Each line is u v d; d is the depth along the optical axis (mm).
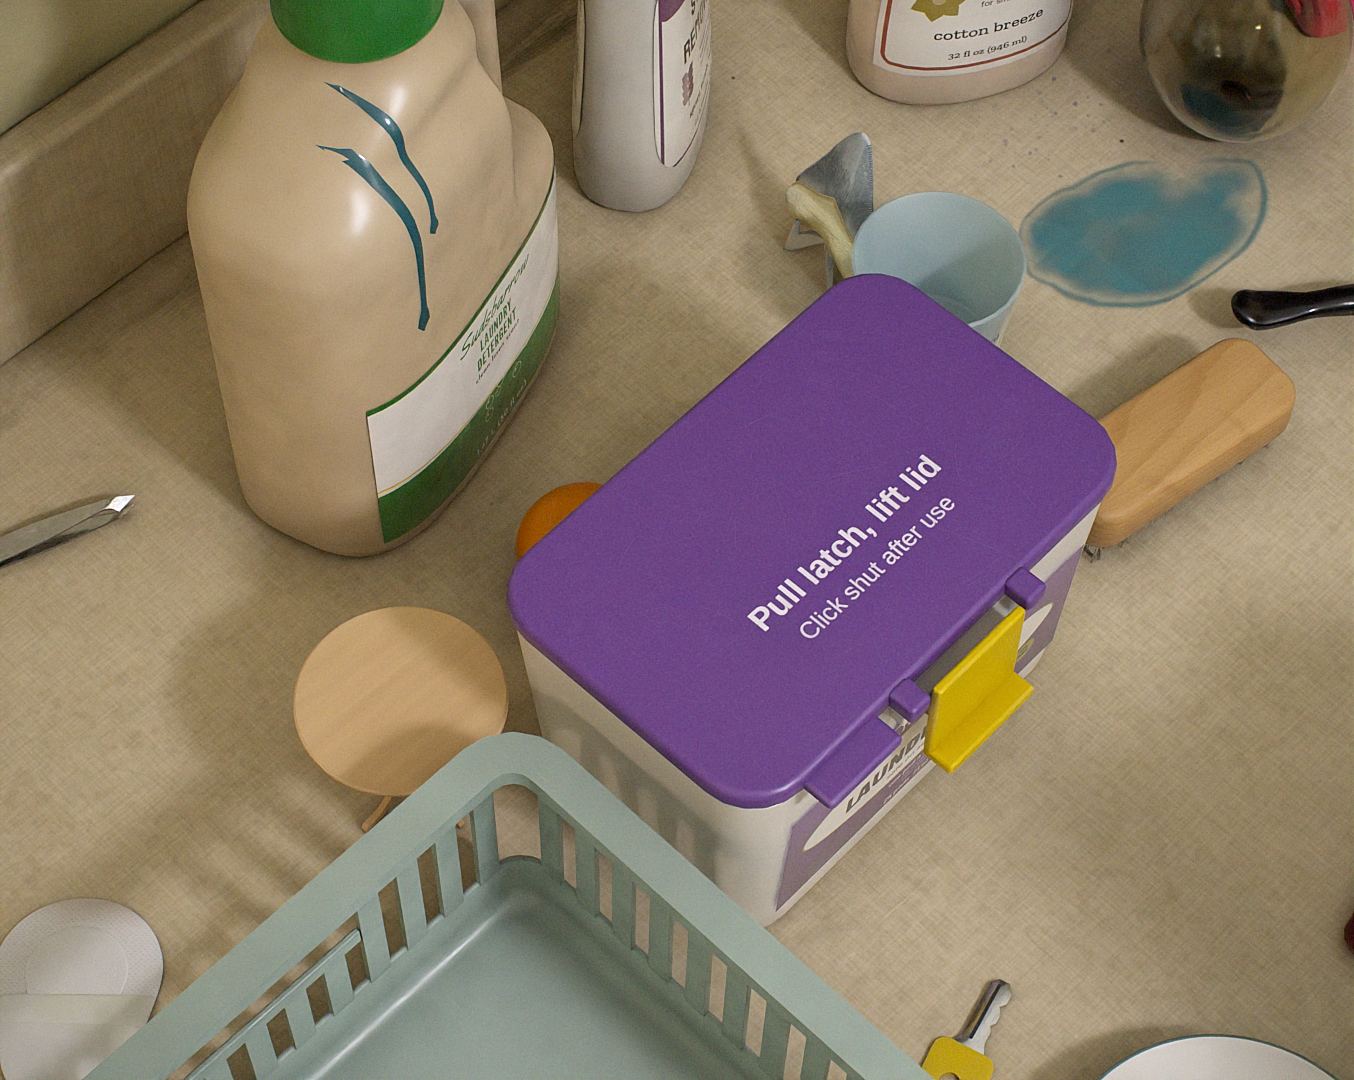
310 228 988
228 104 1014
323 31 964
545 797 974
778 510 1001
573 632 975
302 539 1132
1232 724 1102
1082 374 1188
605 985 1040
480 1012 1034
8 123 1125
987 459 1013
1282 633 1123
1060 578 1044
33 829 1074
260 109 992
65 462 1161
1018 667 1083
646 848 960
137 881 1063
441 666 1039
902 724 979
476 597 1129
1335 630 1124
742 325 1200
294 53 986
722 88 1268
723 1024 1000
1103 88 1270
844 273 1194
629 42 1152
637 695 962
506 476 1159
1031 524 999
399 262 1006
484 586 1132
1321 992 1044
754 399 1026
